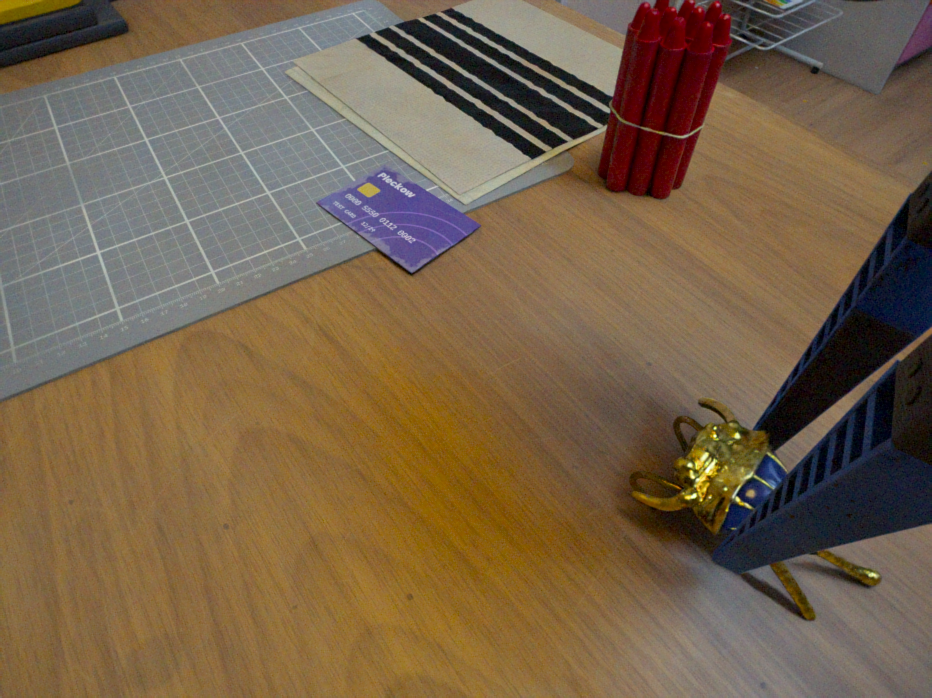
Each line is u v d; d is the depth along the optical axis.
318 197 0.370
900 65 2.228
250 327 0.309
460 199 0.365
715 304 0.314
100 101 0.444
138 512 0.248
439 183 0.375
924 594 0.223
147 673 0.211
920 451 0.117
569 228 0.352
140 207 0.367
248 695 0.206
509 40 0.493
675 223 0.353
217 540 0.240
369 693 0.206
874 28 2.030
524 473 0.256
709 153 0.396
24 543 0.240
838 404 0.275
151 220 0.359
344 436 0.268
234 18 0.532
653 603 0.223
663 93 0.318
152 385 0.287
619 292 0.320
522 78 0.455
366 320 0.311
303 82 0.454
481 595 0.225
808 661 0.210
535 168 0.385
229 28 0.520
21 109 0.439
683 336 0.301
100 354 0.297
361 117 0.423
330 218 0.358
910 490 0.128
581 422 0.271
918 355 0.127
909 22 1.944
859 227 0.349
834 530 0.157
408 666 0.211
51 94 0.452
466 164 0.385
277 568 0.233
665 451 0.261
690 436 0.266
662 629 0.217
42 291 0.324
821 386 0.207
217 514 0.247
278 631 0.219
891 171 0.381
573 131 0.409
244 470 0.259
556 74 0.458
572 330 0.304
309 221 0.356
